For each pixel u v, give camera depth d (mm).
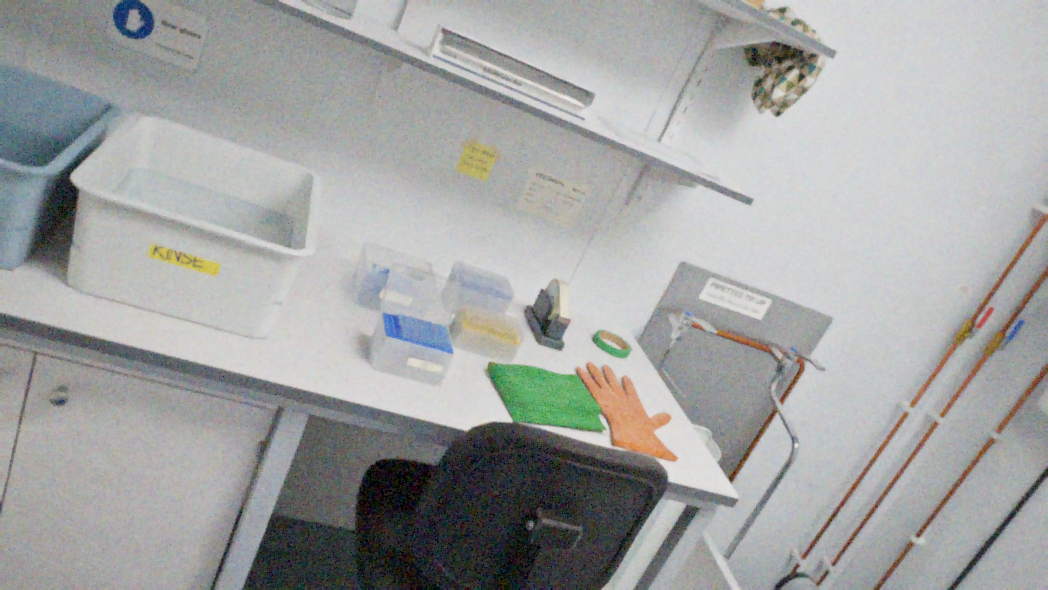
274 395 1157
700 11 1683
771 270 2016
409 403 1251
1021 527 2110
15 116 1358
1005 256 2147
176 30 1500
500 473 1195
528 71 1475
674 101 1758
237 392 1177
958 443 2357
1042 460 2112
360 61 1594
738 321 2055
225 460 1263
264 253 1152
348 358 1295
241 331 1211
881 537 2508
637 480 1221
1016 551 2103
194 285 1160
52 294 1105
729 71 1756
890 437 2299
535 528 1211
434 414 1254
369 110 1641
